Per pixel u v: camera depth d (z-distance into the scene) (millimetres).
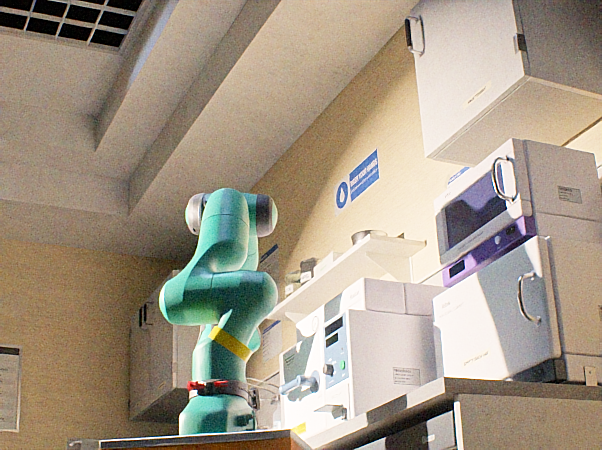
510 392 1852
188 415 1913
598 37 2378
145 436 5040
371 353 2339
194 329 4507
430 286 2483
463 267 2310
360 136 3675
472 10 2450
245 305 2060
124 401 5063
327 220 3847
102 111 4663
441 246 2411
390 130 3461
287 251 4175
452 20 2536
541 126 2438
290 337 4030
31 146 4604
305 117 4062
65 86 4500
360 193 3610
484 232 2238
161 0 3872
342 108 3853
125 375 5118
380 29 3490
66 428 4880
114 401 5040
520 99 2311
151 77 4097
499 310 2137
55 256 5197
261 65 3682
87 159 4755
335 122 3896
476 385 1825
